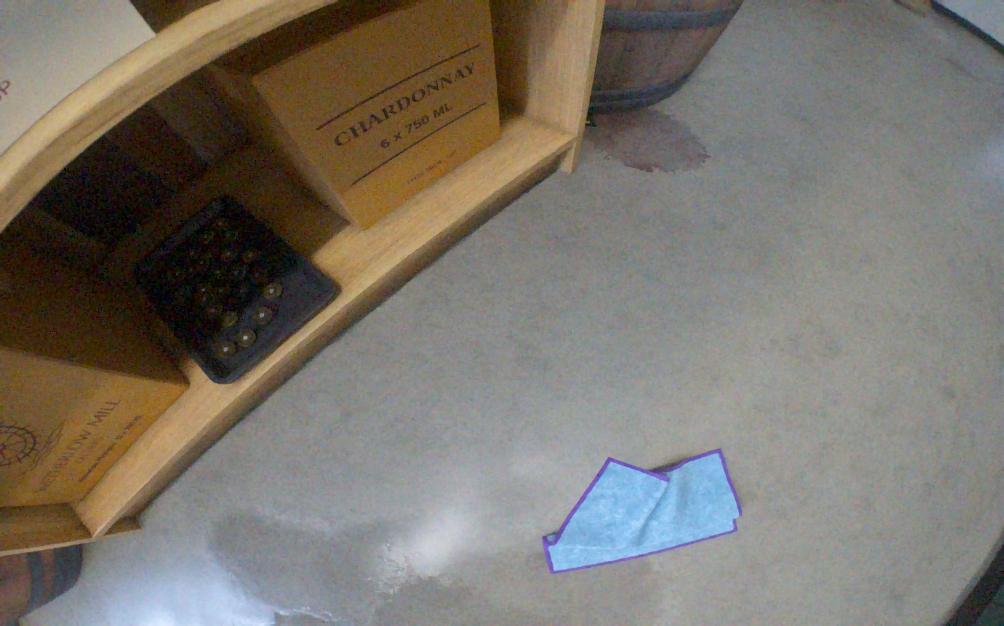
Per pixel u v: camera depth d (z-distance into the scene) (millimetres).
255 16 164
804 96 800
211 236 562
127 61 156
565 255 654
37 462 310
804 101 791
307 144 365
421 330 622
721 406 545
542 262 652
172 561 483
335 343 622
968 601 281
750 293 608
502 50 511
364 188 483
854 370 542
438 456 549
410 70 371
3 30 84
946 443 461
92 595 435
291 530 511
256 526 513
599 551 476
